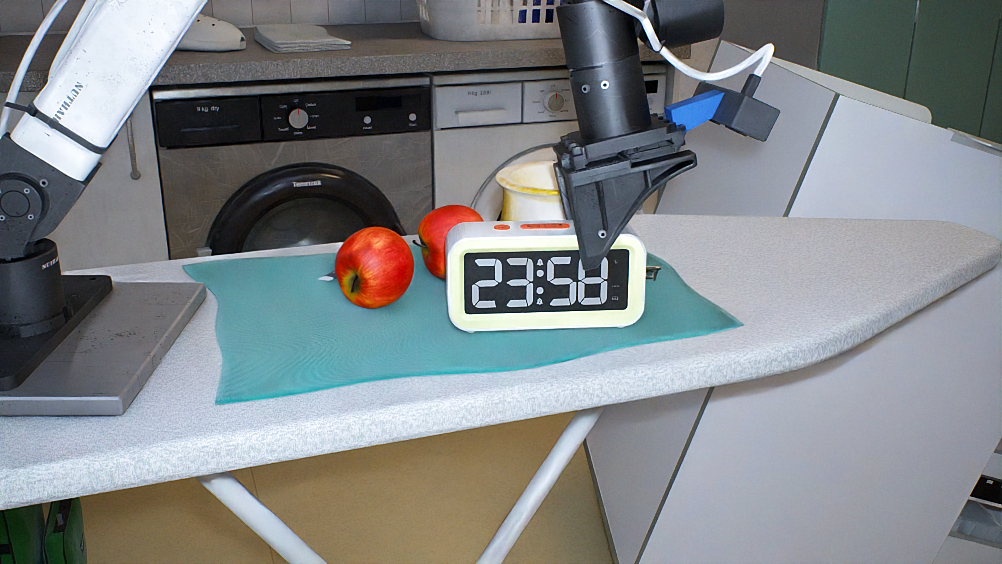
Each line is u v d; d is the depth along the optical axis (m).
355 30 2.520
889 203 1.333
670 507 1.486
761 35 2.852
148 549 1.960
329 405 0.680
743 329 0.807
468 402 0.696
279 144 2.150
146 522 2.046
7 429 0.646
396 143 2.240
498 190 2.319
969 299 1.389
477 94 2.264
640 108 0.756
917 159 1.313
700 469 1.465
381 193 2.272
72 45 0.685
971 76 2.813
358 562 1.925
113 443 0.630
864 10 2.614
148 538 1.994
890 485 1.492
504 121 2.309
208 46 2.115
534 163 1.006
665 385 0.749
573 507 2.106
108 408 0.660
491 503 2.119
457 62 2.154
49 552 1.674
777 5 2.765
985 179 1.327
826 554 1.530
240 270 0.928
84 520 2.052
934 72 2.763
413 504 2.113
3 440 0.633
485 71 2.281
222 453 0.642
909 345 1.410
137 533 2.010
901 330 1.401
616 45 0.736
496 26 2.324
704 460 1.460
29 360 0.688
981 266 0.994
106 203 2.037
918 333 1.404
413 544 1.980
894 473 1.484
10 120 1.924
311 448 0.663
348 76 2.202
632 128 0.755
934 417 1.454
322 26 2.602
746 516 1.498
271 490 2.161
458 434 2.397
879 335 1.402
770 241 1.023
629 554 1.569
